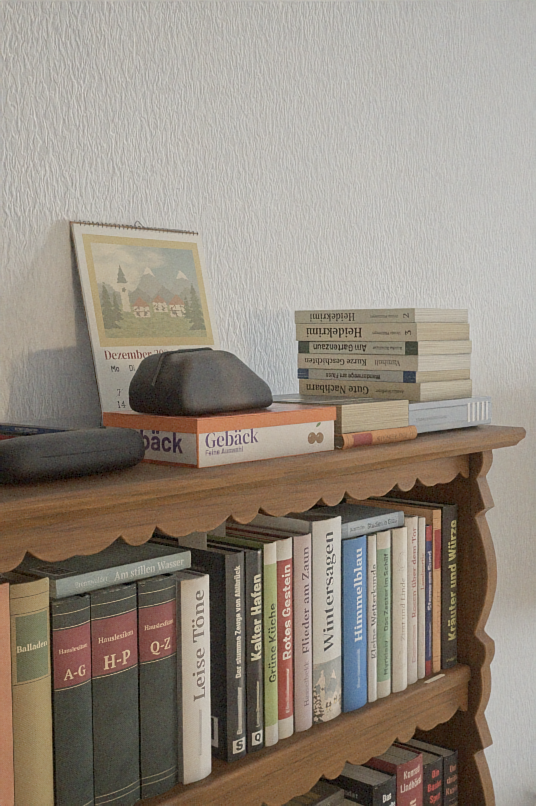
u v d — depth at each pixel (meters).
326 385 1.348
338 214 1.621
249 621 1.069
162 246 1.339
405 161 1.747
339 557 1.176
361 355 1.310
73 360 1.257
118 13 1.287
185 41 1.371
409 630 1.281
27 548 0.849
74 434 0.884
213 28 1.408
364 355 1.307
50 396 1.235
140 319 1.289
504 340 2.011
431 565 1.316
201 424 0.956
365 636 1.214
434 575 1.321
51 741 0.894
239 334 1.468
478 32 1.899
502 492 2.028
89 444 0.885
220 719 1.059
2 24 1.167
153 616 0.969
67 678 0.899
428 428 1.251
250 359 1.487
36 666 0.875
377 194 1.693
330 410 1.089
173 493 0.897
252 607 1.069
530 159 2.058
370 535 1.224
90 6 1.255
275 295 1.520
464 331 1.332
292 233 1.543
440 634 1.338
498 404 2.004
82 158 1.255
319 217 1.587
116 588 0.952
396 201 1.732
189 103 1.381
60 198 1.234
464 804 1.381
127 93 1.303
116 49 1.287
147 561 0.978
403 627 1.260
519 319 2.051
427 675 1.319
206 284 1.385
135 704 0.961
